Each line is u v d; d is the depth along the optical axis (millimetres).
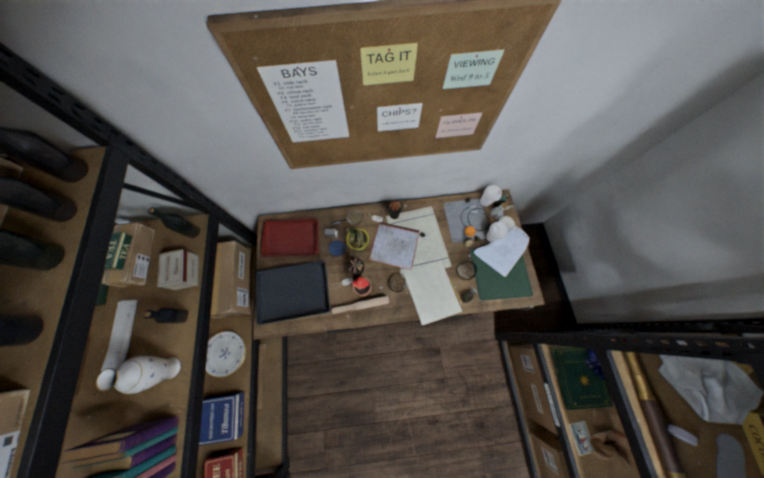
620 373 1039
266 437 1819
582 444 1376
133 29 621
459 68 779
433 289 1398
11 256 693
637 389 1020
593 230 1805
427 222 1523
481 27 677
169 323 1114
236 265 1511
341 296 1391
